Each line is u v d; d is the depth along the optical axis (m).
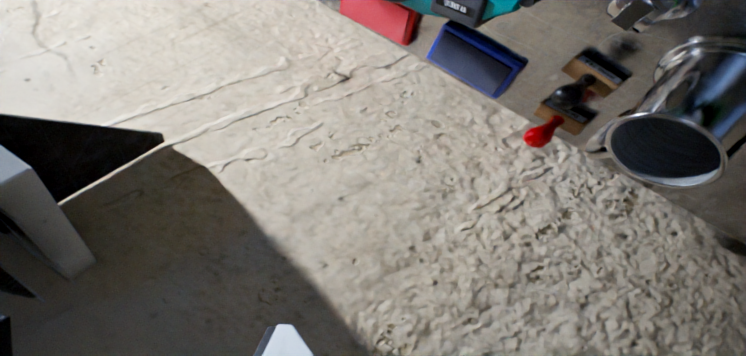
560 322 0.576
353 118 0.678
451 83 0.732
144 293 0.530
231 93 0.671
